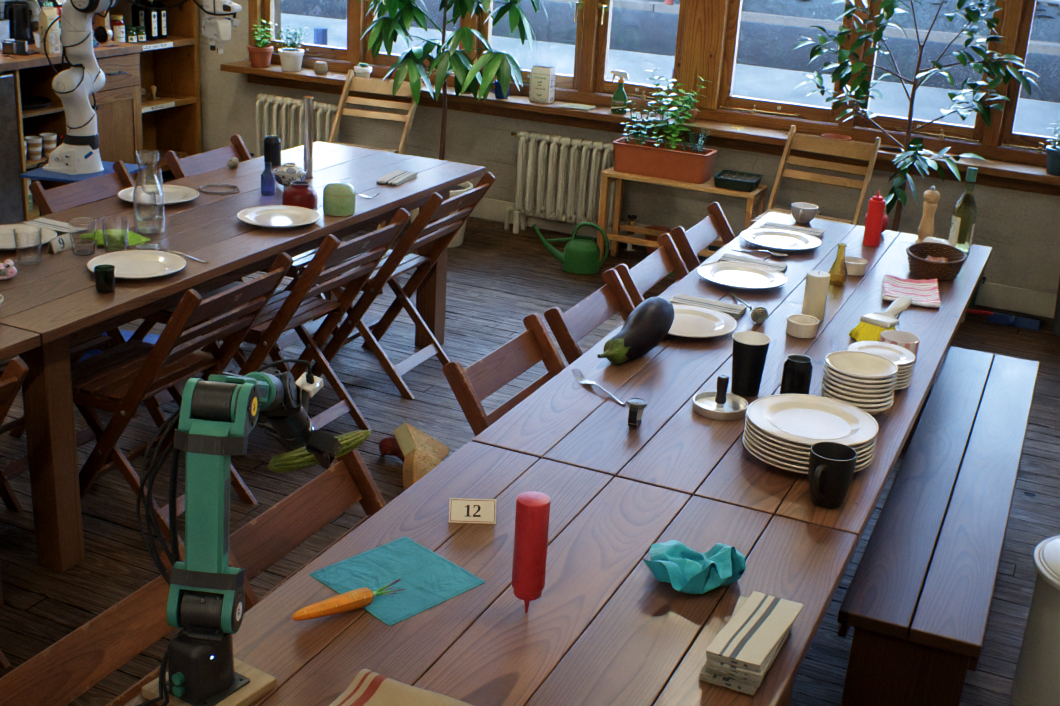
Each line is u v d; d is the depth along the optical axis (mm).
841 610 2706
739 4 6518
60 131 6776
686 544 2297
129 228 4047
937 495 3262
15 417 4454
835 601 3610
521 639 1978
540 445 2666
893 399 3030
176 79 7926
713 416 2849
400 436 4220
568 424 2778
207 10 4471
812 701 3150
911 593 2787
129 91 6950
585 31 6853
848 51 5638
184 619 1729
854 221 6025
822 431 2630
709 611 2087
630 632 2014
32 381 3326
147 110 7514
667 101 6327
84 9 4505
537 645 1965
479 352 5346
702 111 6717
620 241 6570
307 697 1805
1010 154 6140
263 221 4170
